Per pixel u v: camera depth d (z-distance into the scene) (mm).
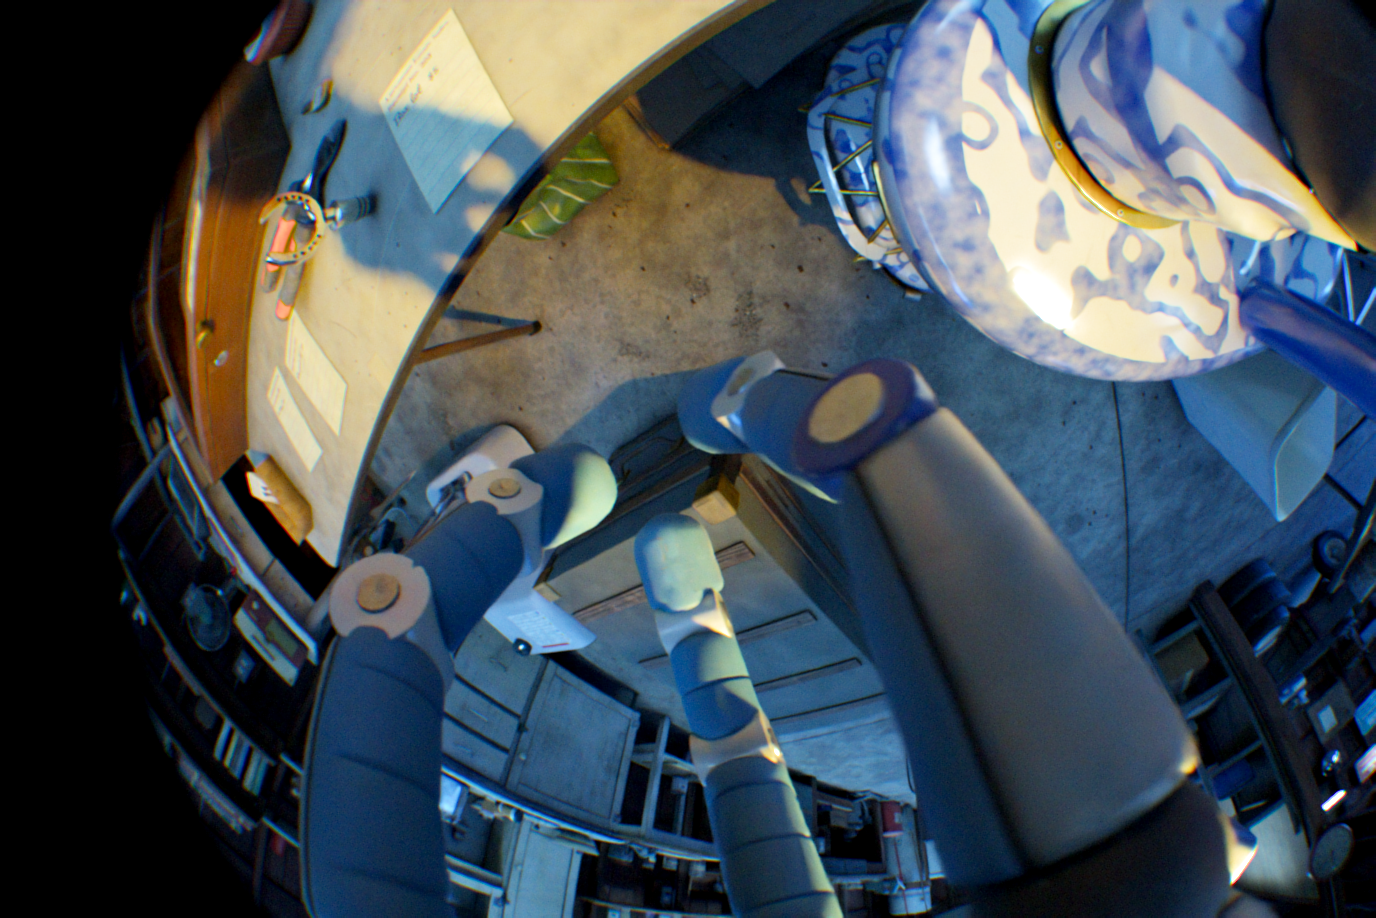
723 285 891
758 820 62
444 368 942
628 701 2110
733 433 78
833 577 851
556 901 1055
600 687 2023
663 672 890
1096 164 153
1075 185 177
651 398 1048
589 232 791
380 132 116
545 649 1138
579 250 813
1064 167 170
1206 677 1700
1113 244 195
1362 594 441
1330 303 522
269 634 509
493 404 1026
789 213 804
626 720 1841
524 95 136
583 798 1373
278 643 537
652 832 1636
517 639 1104
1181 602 1761
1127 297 215
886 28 408
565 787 1333
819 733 2331
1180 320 220
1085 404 1075
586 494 81
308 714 694
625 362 986
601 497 86
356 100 89
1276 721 948
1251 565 1609
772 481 791
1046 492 1259
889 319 947
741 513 628
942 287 236
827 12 486
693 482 658
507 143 152
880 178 219
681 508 611
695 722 82
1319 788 1386
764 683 904
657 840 1627
